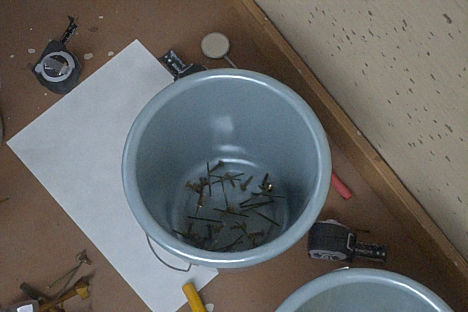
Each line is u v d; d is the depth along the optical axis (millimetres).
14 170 1416
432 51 968
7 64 1483
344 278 1073
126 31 1500
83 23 1507
